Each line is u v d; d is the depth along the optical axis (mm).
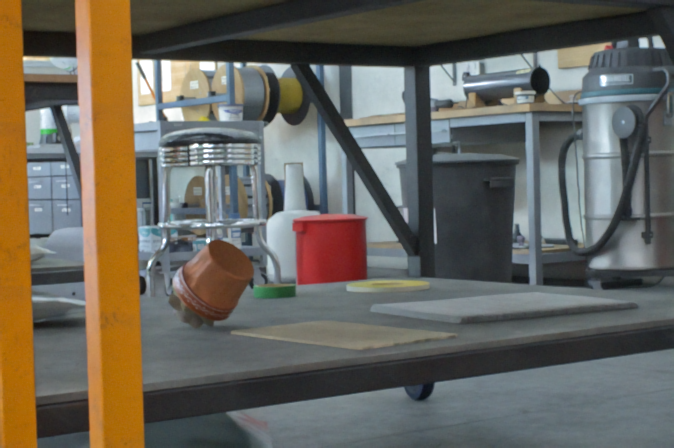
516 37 3064
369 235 8654
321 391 1868
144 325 2413
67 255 6456
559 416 3168
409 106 3394
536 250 6440
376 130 7432
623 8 2702
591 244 6028
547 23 2935
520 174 7474
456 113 6816
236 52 3074
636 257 5878
